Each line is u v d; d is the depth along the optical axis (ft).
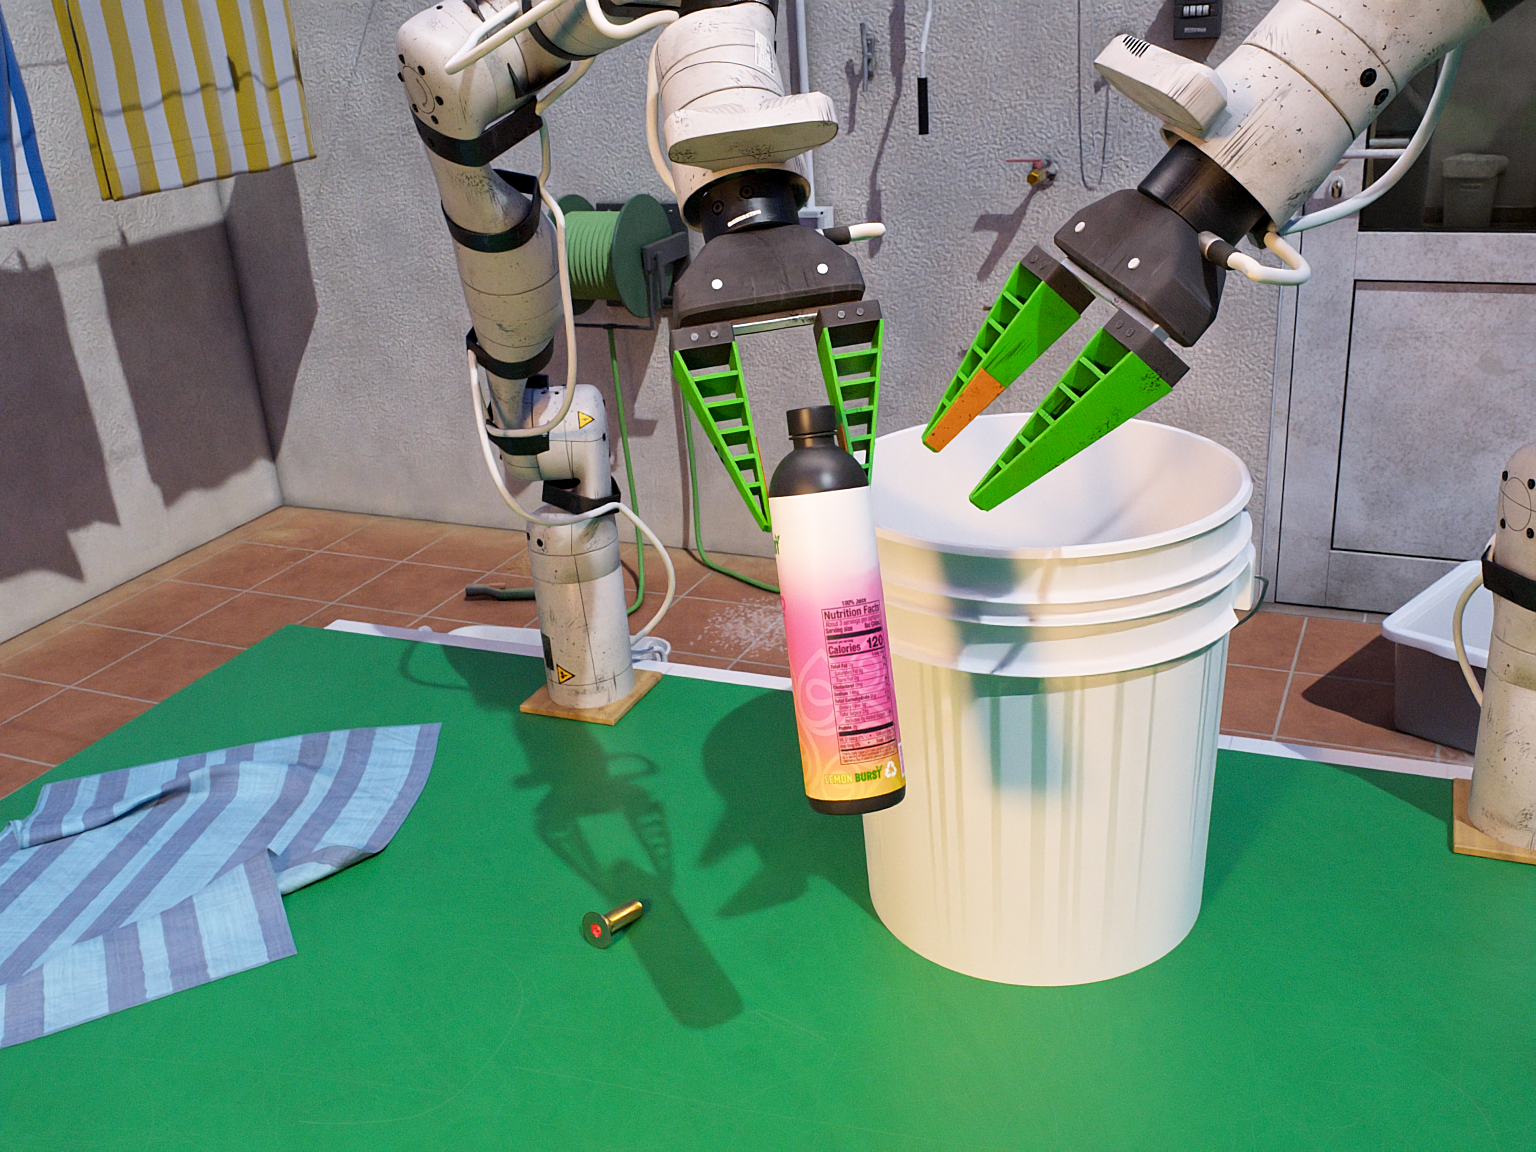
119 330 13.259
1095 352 2.264
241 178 13.966
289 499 15.324
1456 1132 3.040
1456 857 3.925
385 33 12.702
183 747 4.990
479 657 5.498
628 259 11.540
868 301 2.618
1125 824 3.377
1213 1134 3.079
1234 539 3.308
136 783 4.772
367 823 4.447
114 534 13.445
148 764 4.886
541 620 4.949
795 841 4.208
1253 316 10.596
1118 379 2.189
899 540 3.187
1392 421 10.666
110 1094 3.418
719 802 4.432
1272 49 2.175
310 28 13.001
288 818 4.505
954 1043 3.388
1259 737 9.638
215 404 14.388
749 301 2.577
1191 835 3.541
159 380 13.730
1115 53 2.235
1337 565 11.189
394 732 4.980
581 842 4.278
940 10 10.690
